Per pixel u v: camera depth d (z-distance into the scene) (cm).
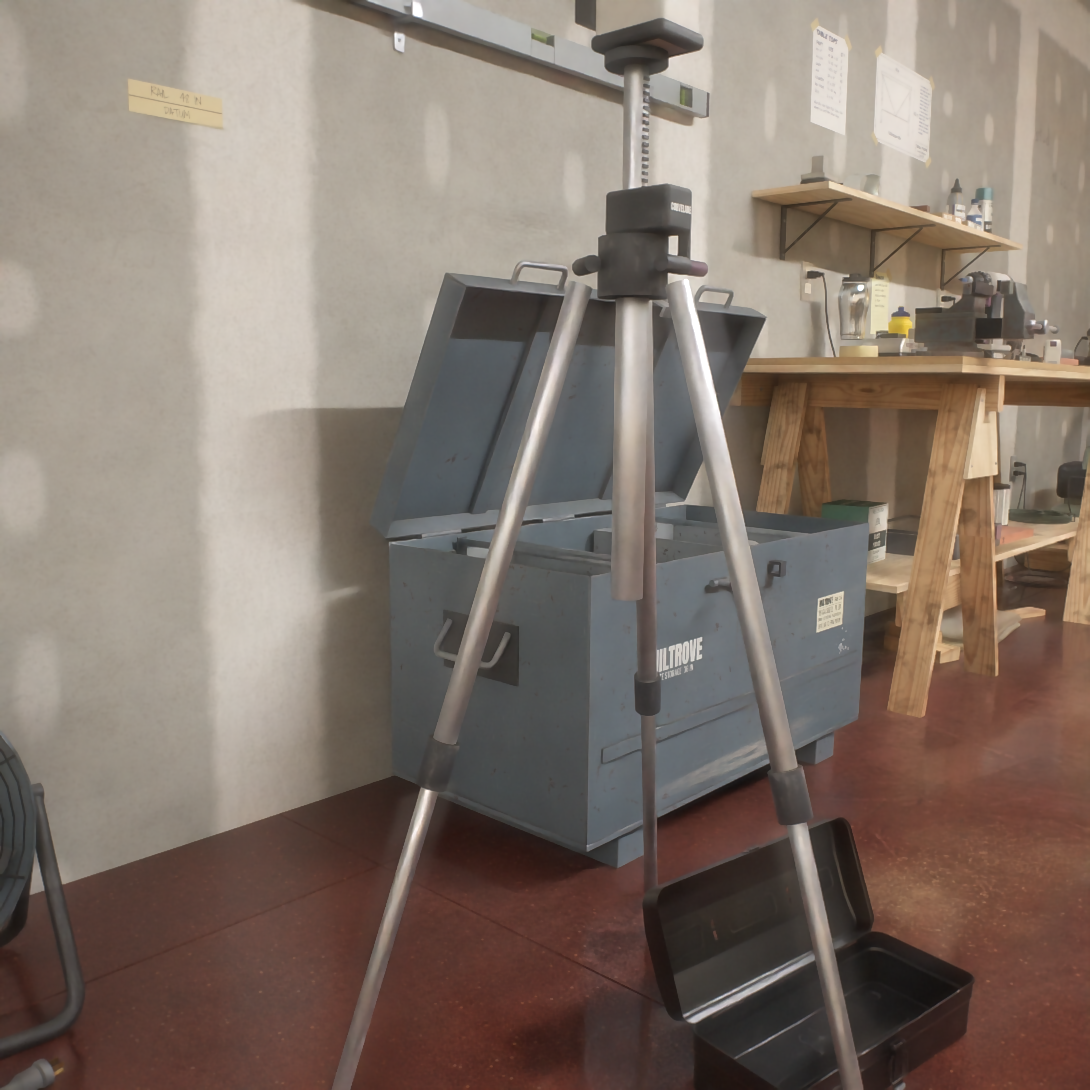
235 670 181.4
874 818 191.2
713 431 100.0
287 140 177.8
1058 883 165.4
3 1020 126.4
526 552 186.9
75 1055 120.1
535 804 169.1
